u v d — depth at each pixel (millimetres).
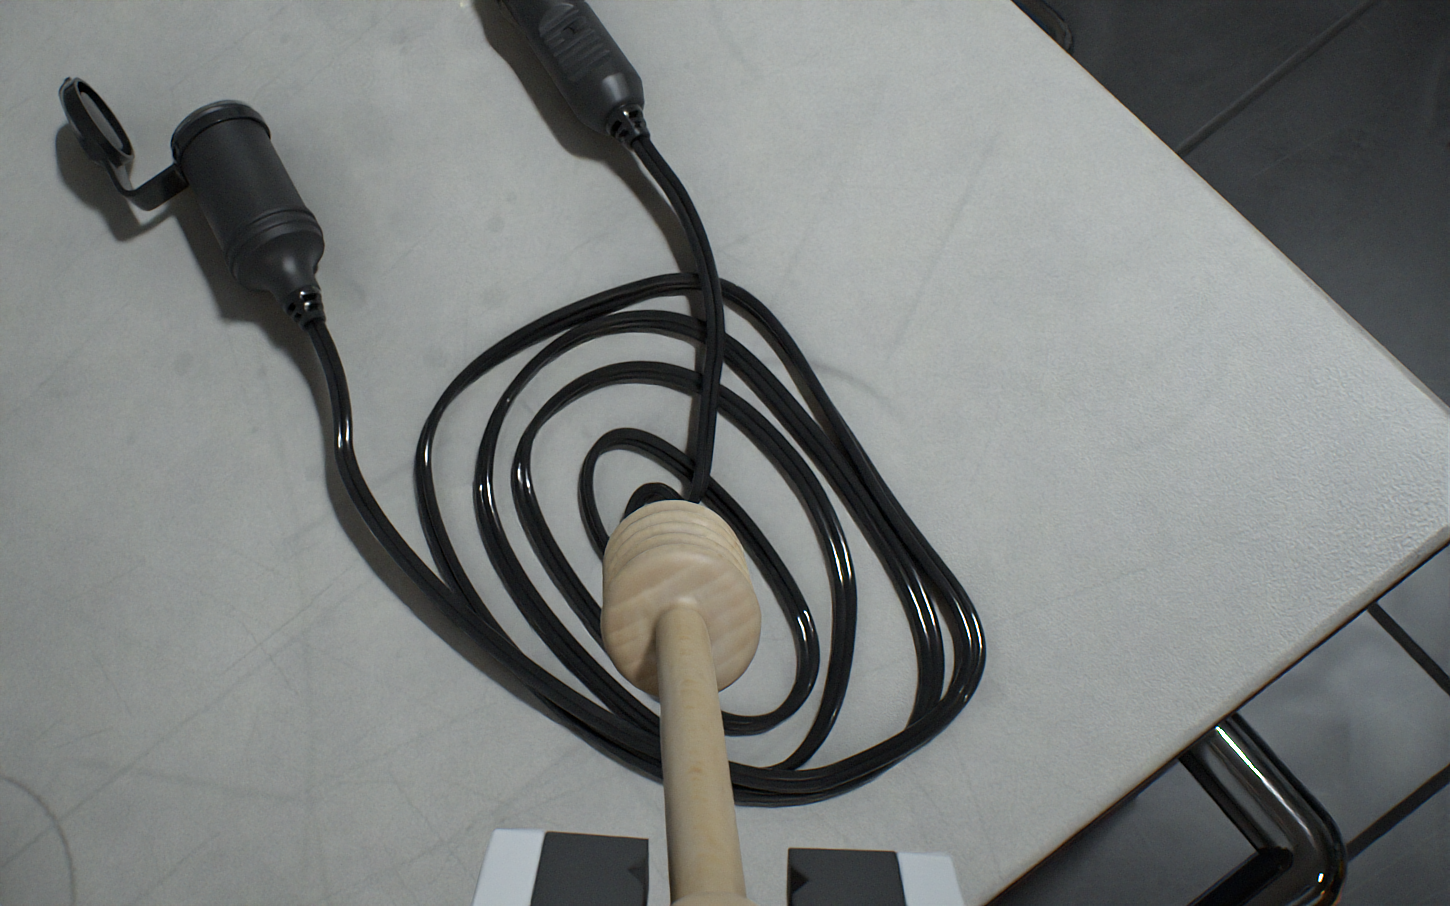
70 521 442
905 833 354
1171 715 347
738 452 395
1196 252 381
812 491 384
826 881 137
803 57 429
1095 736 350
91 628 428
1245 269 376
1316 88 1256
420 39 466
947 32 419
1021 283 390
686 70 438
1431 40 1244
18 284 476
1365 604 346
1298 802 388
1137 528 362
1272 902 381
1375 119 1234
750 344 404
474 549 406
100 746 416
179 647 419
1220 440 364
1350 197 1219
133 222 472
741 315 408
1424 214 1199
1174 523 361
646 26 446
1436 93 1228
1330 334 366
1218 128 1267
